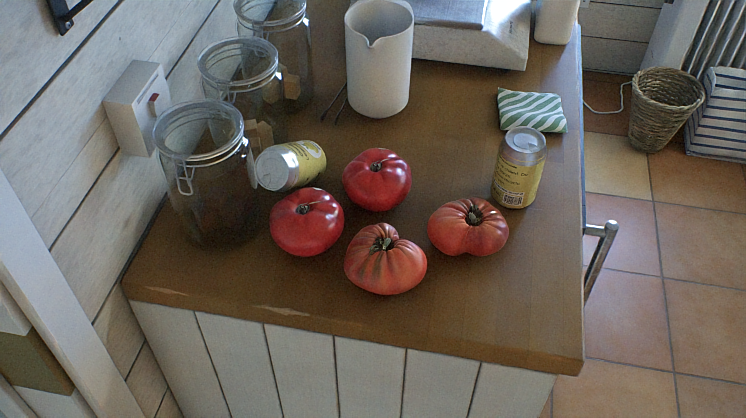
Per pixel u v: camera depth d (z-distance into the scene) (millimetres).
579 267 895
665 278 2025
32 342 715
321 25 1296
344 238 927
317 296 860
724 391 1770
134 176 884
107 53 776
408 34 993
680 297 1976
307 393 1008
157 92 833
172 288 868
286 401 1045
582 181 1090
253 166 863
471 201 906
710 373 1806
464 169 1023
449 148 1055
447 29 1141
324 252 910
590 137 2463
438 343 828
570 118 1107
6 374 794
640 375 1801
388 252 833
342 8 1339
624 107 2585
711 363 1827
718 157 2375
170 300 881
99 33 754
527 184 917
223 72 1138
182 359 1006
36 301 685
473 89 1160
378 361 892
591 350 1853
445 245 865
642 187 2288
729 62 2289
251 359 961
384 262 825
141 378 998
